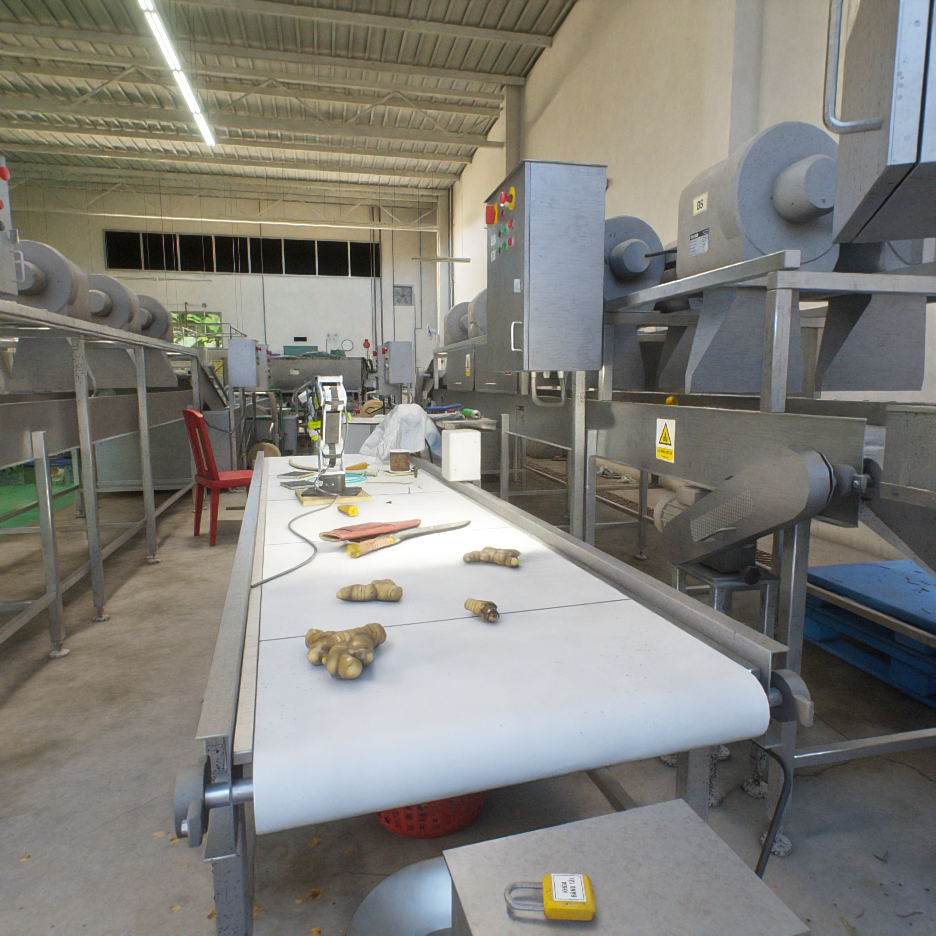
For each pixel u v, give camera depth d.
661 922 0.557
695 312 2.560
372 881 1.444
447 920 1.327
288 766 0.672
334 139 13.374
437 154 14.278
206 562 3.988
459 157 14.297
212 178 15.575
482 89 11.017
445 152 14.154
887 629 2.446
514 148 10.959
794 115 4.694
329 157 14.349
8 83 10.747
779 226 1.717
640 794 1.744
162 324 5.039
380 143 13.607
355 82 10.391
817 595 2.585
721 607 1.640
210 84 10.723
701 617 0.998
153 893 1.411
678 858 0.631
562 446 2.887
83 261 16.904
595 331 2.193
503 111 10.975
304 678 0.849
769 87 4.940
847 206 0.559
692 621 1.020
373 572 1.317
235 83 10.846
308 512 1.890
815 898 1.393
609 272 2.671
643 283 2.712
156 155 14.103
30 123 12.412
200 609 3.167
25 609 2.385
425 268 18.905
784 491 1.268
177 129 12.821
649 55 6.674
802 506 1.221
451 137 10.875
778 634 1.487
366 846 1.552
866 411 2.311
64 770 1.859
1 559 4.068
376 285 18.655
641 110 6.875
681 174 6.166
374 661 0.900
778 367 1.473
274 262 17.945
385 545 1.498
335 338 18.524
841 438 1.339
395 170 15.357
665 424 2.025
